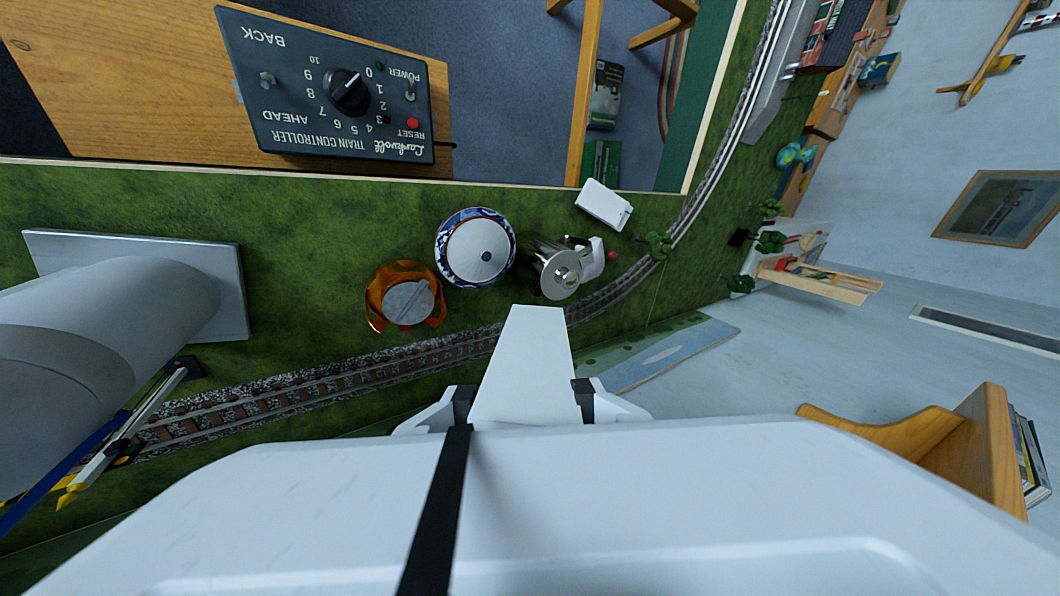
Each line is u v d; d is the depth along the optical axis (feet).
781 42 2.068
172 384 0.950
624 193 1.899
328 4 2.593
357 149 1.102
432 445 0.257
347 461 0.243
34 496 0.399
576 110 3.276
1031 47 4.521
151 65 0.871
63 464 0.444
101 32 0.806
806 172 6.574
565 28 3.802
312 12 2.561
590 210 1.648
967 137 5.116
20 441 0.425
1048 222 4.588
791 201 6.825
